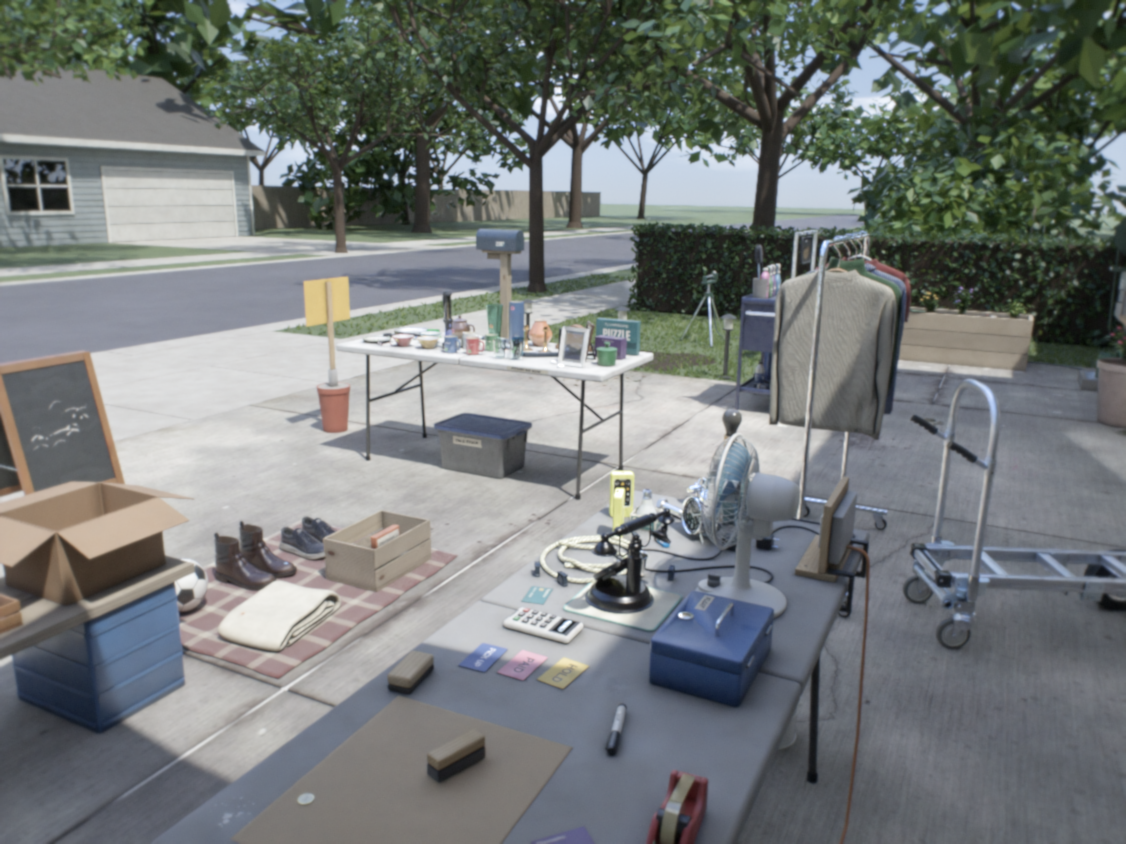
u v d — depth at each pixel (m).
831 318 3.638
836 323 3.633
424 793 1.375
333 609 3.513
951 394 7.652
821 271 3.307
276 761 1.447
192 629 3.370
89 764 2.587
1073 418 6.872
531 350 5.241
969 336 8.887
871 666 3.192
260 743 2.697
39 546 2.629
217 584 3.761
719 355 9.267
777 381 3.815
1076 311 10.309
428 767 1.410
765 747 1.503
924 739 2.766
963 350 8.940
